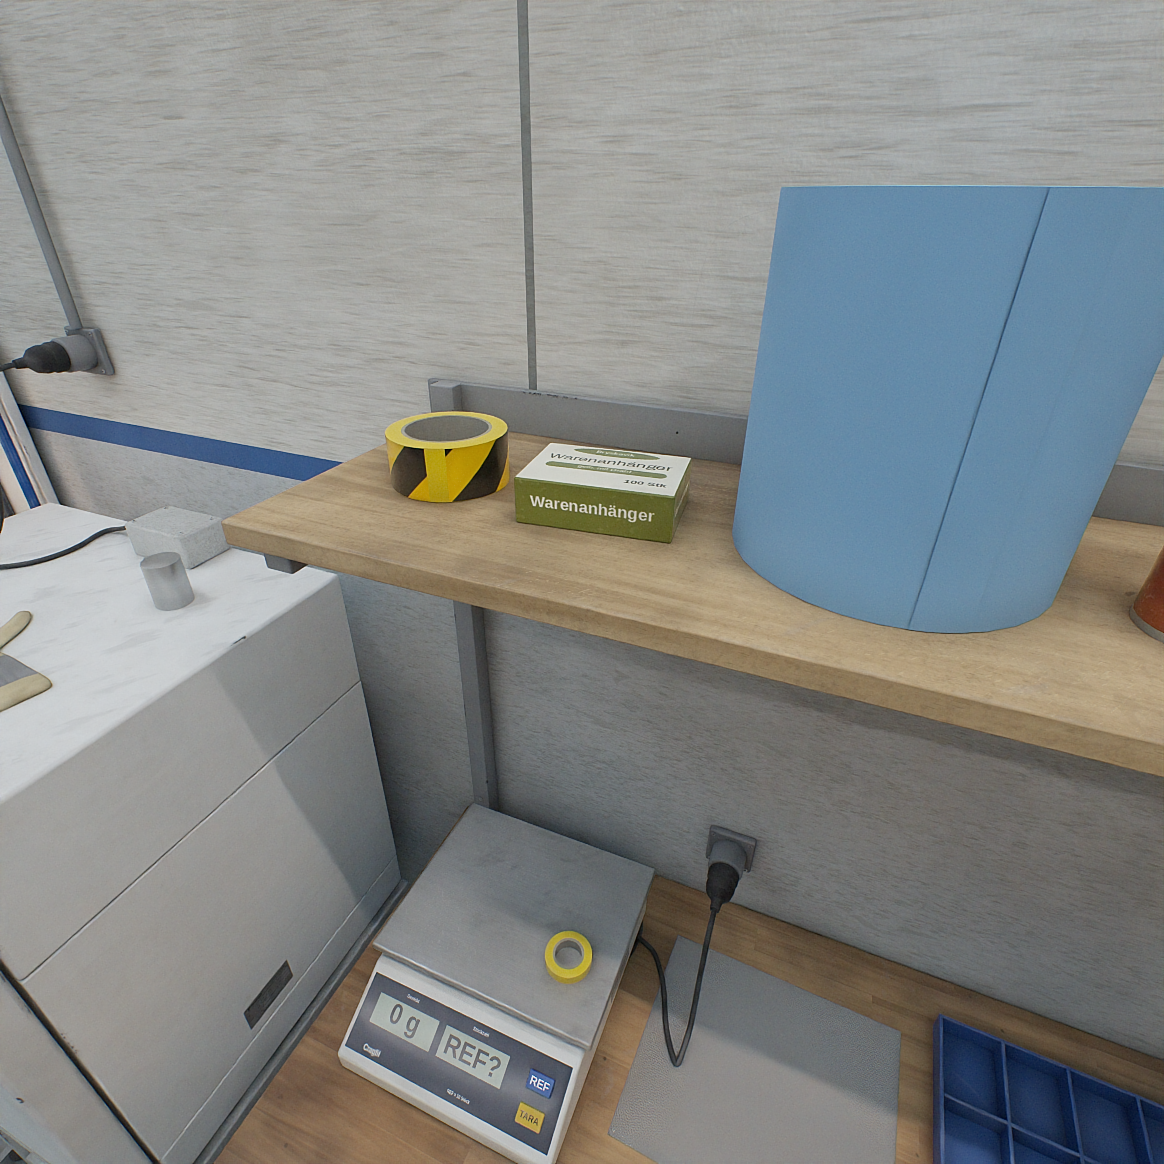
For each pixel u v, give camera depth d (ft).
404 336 2.499
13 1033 1.998
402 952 2.687
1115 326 1.053
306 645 2.824
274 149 2.346
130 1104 2.457
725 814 3.025
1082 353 1.068
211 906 2.628
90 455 3.631
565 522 1.737
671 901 3.282
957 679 1.219
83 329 3.113
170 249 2.741
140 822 2.248
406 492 1.912
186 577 2.671
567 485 1.682
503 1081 2.437
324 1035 2.746
